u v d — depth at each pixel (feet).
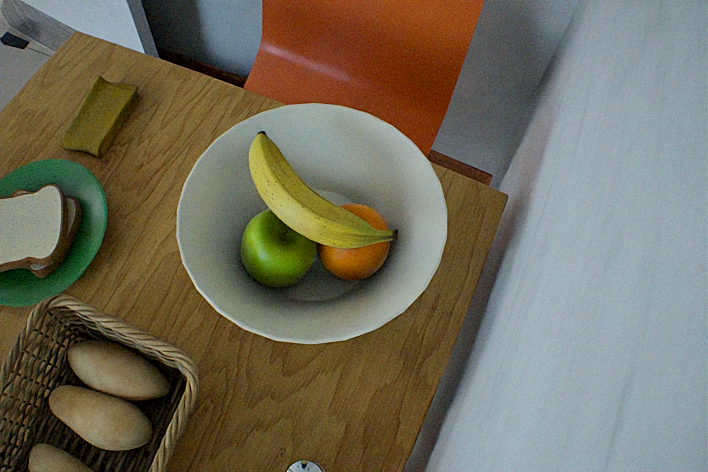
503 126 4.178
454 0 2.555
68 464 1.325
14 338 1.607
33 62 5.321
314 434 1.572
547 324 0.985
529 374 0.956
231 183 1.747
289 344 1.694
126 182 1.913
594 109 1.338
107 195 1.883
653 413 0.459
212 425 1.556
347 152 1.846
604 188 0.966
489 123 4.221
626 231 0.754
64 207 1.740
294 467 1.275
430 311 1.781
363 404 1.626
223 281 1.568
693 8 0.767
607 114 1.165
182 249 1.511
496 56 3.601
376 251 1.629
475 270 1.862
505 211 2.545
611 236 0.816
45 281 1.669
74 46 2.221
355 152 1.839
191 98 2.113
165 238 1.824
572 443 0.617
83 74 2.145
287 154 1.838
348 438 1.575
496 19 3.329
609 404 0.566
